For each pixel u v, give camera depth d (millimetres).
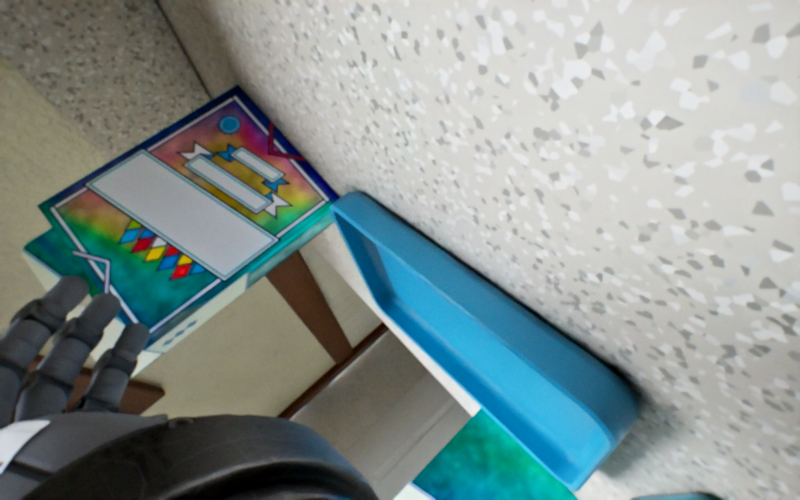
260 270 213
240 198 215
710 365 85
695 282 74
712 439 101
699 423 101
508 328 126
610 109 65
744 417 87
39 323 147
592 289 99
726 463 103
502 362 178
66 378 152
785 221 56
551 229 97
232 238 208
